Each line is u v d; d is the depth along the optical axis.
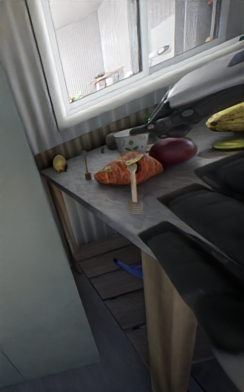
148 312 0.292
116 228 0.253
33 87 0.588
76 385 0.527
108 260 0.704
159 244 0.074
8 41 0.529
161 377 0.352
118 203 0.283
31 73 0.571
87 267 0.713
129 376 0.501
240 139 0.311
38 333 0.432
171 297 0.216
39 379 0.572
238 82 0.181
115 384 0.498
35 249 0.316
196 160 0.306
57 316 0.406
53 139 0.657
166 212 0.225
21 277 0.345
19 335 0.431
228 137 0.334
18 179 0.257
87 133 0.618
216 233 0.053
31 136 0.648
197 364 0.472
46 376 0.572
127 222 0.236
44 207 0.280
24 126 0.624
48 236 0.306
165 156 0.308
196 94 0.213
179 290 0.055
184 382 0.320
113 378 0.510
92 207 0.309
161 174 0.310
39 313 0.398
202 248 0.064
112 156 0.496
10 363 0.487
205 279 0.051
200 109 0.215
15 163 0.247
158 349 0.313
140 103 0.617
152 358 0.358
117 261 0.527
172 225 0.081
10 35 0.517
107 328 0.623
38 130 0.636
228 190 0.074
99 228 0.848
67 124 0.625
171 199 0.084
